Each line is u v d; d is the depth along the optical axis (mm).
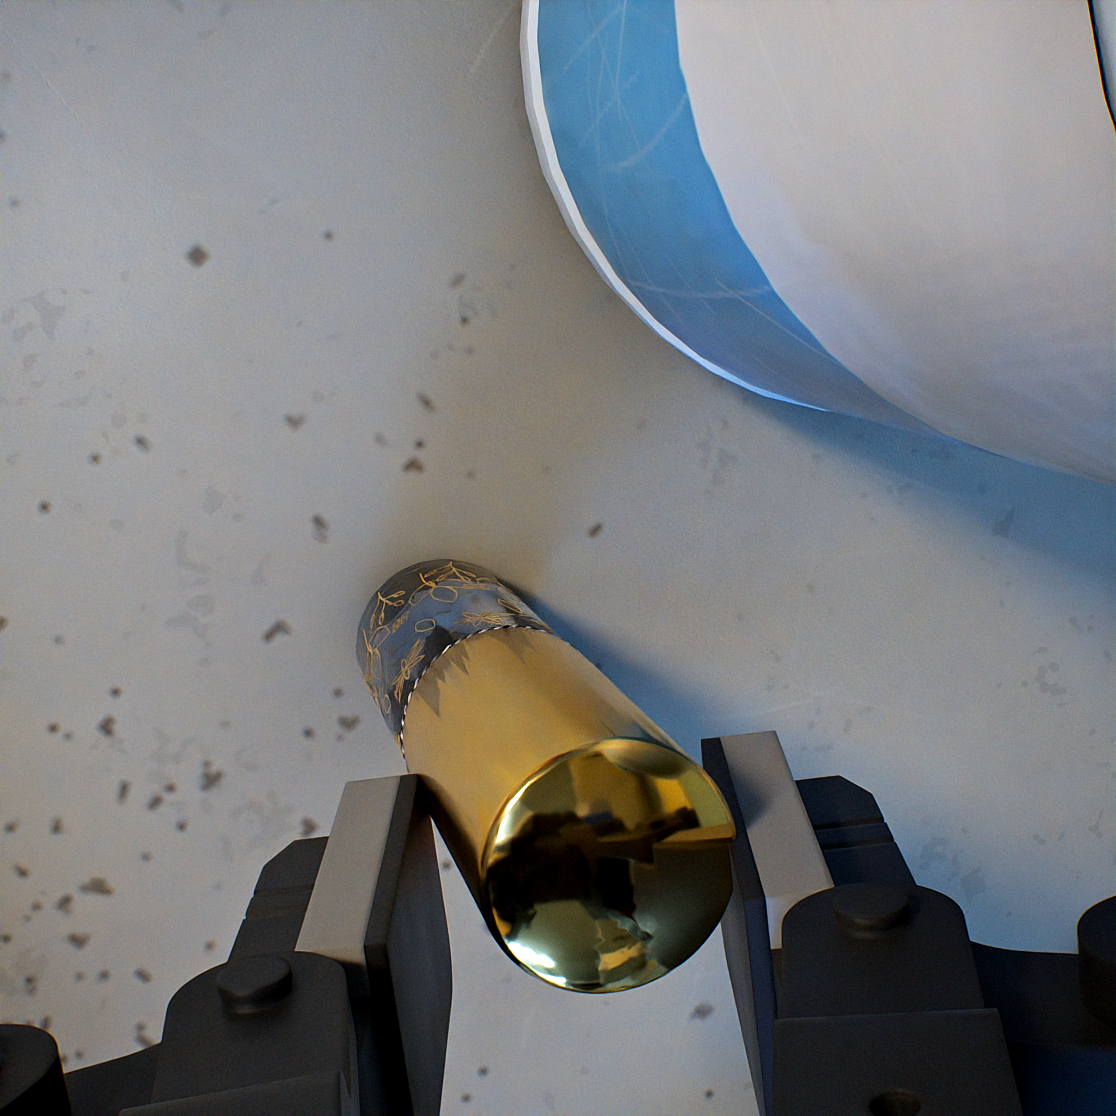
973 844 227
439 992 152
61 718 196
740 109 126
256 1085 96
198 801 202
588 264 201
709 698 214
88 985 203
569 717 135
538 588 207
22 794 197
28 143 184
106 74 185
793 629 215
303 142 191
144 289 190
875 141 106
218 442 194
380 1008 125
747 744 153
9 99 183
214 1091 105
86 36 183
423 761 153
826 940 114
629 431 206
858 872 134
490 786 132
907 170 104
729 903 142
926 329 117
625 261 178
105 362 190
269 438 196
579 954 131
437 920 157
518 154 196
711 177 138
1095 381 100
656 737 133
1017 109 89
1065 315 96
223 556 197
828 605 216
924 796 224
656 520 208
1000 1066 88
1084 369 100
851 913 114
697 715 214
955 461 216
